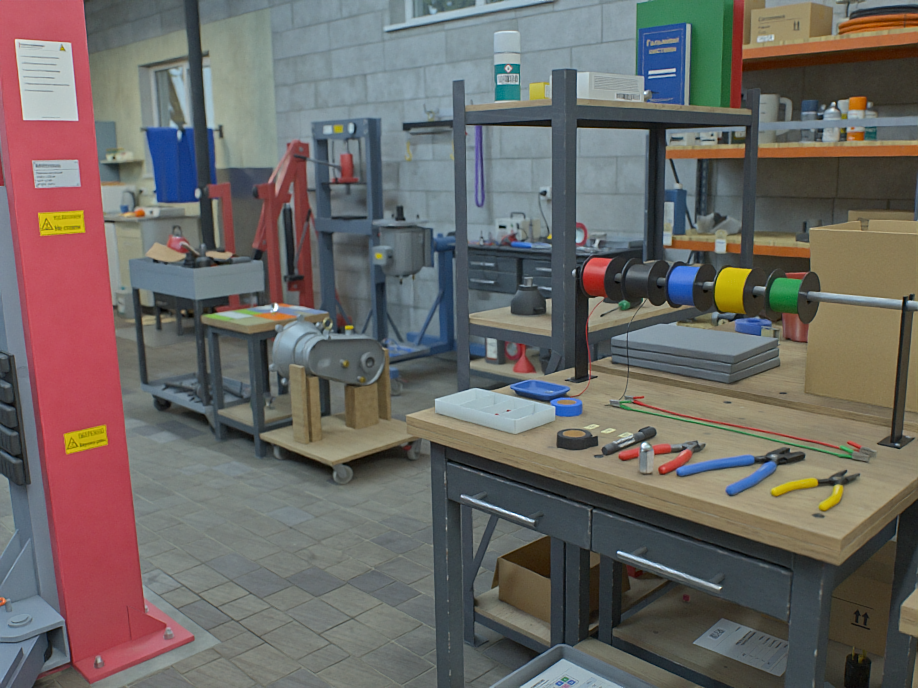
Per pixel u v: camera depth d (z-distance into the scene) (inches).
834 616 78.22
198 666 90.51
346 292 257.95
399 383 195.84
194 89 268.63
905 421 59.01
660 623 82.42
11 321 83.51
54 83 81.31
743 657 76.35
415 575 110.05
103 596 91.61
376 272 227.63
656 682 71.73
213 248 279.52
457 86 82.05
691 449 52.98
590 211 190.49
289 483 142.73
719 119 92.14
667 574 48.10
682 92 95.03
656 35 96.14
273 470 148.95
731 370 69.58
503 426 58.51
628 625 82.21
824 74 150.26
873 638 76.10
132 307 301.01
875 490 46.92
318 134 234.19
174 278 165.44
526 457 54.99
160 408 185.63
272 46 264.87
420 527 124.61
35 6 79.18
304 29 252.31
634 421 60.31
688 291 62.12
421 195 228.18
